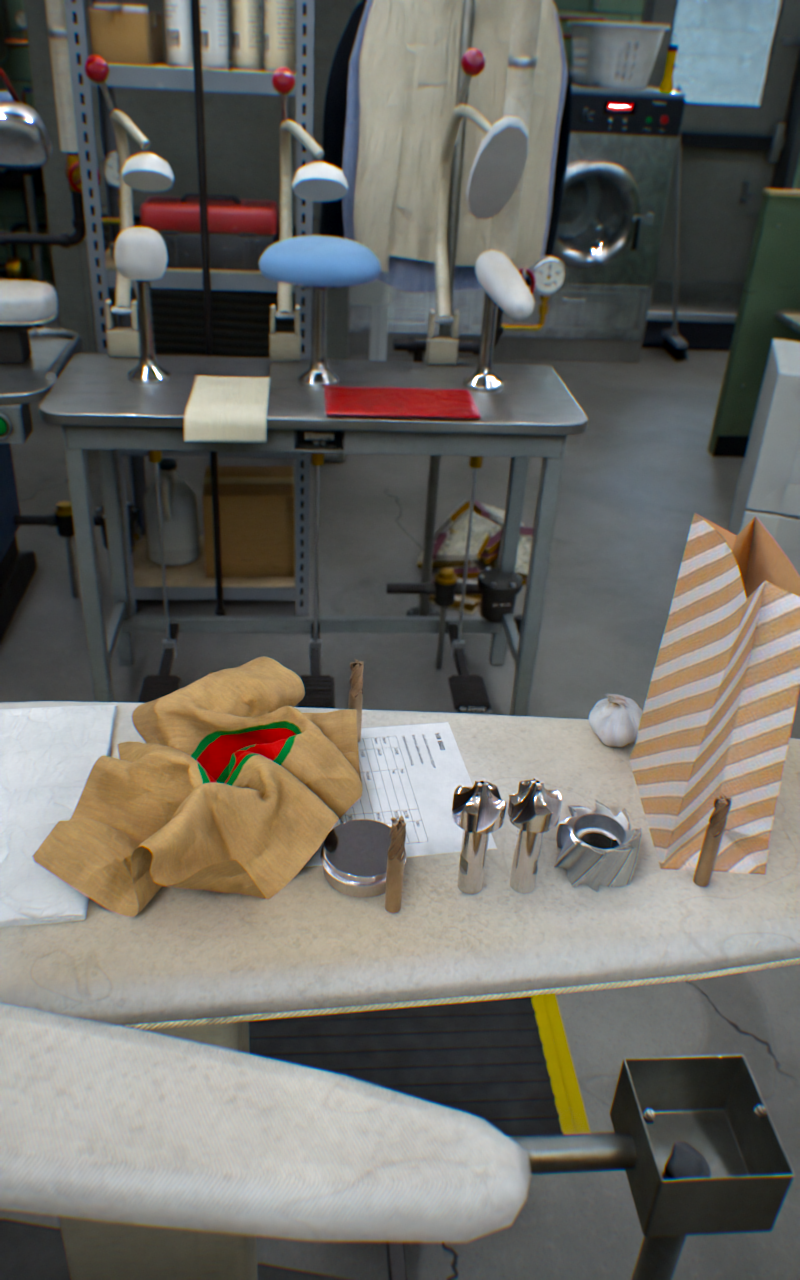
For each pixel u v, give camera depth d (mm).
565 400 2173
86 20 3223
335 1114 442
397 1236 428
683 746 778
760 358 4001
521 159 2024
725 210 6037
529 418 2061
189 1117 437
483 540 3110
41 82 3321
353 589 3065
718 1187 1027
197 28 2109
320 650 2532
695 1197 1033
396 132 2322
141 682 2589
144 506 2880
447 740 923
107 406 2001
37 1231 1376
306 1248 1423
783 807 866
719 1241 1460
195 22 2103
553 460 2116
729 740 762
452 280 2457
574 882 772
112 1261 1013
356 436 2055
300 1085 453
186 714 839
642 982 749
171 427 2017
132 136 2098
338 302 3615
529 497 3732
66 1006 679
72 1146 424
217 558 2730
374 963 709
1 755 868
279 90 1991
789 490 2709
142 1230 990
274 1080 454
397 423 2016
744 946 753
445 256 2352
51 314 2198
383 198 2393
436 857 793
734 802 780
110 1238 993
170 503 2833
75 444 2019
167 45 2230
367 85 2274
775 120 5806
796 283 3861
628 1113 1113
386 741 917
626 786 880
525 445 2092
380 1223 419
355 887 747
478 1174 423
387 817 830
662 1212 1042
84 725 906
